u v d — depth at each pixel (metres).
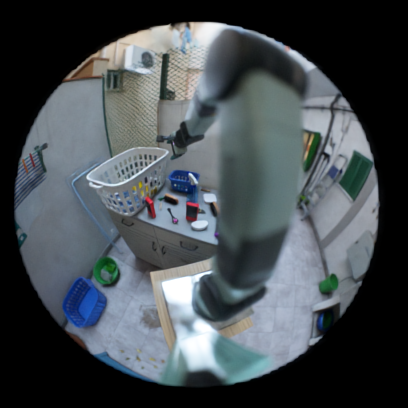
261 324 0.849
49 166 0.471
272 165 0.079
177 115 0.783
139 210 0.747
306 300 0.945
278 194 0.091
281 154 0.078
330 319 0.488
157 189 0.896
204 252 0.743
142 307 0.967
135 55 0.910
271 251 0.119
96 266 1.105
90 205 1.016
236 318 0.265
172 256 0.942
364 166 0.618
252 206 0.093
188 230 0.684
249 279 0.124
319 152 1.947
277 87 0.056
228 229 0.131
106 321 0.720
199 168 1.006
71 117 0.493
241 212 0.103
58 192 0.615
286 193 0.094
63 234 0.704
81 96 0.464
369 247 0.395
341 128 0.994
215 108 0.179
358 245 0.607
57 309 0.411
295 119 0.070
